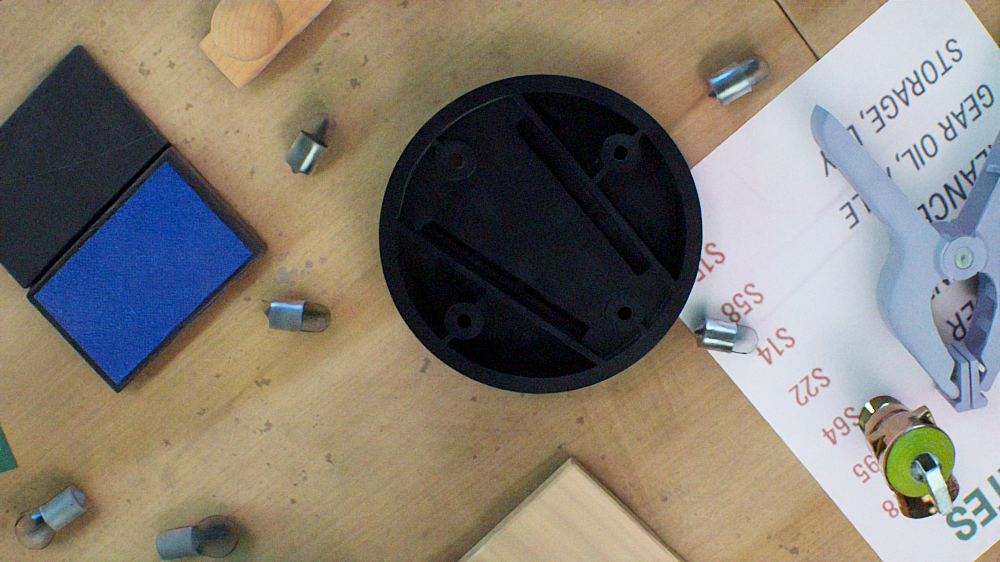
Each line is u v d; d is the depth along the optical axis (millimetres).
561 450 652
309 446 650
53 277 613
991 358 614
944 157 618
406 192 596
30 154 605
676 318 607
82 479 653
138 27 599
